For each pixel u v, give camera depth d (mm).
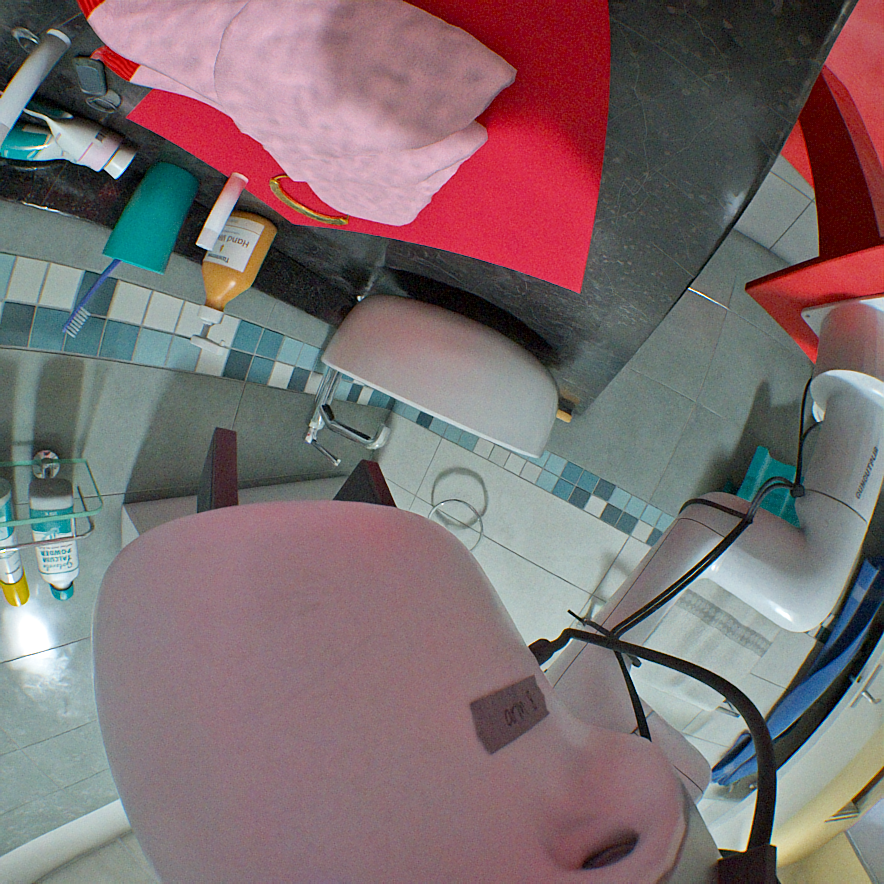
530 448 358
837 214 106
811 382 176
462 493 930
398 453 997
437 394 294
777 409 609
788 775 288
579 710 182
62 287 176
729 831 326
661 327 722
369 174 117
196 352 386
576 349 320
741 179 52
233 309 407
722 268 638
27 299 138
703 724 660
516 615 884
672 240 103
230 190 180
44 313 167
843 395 138
